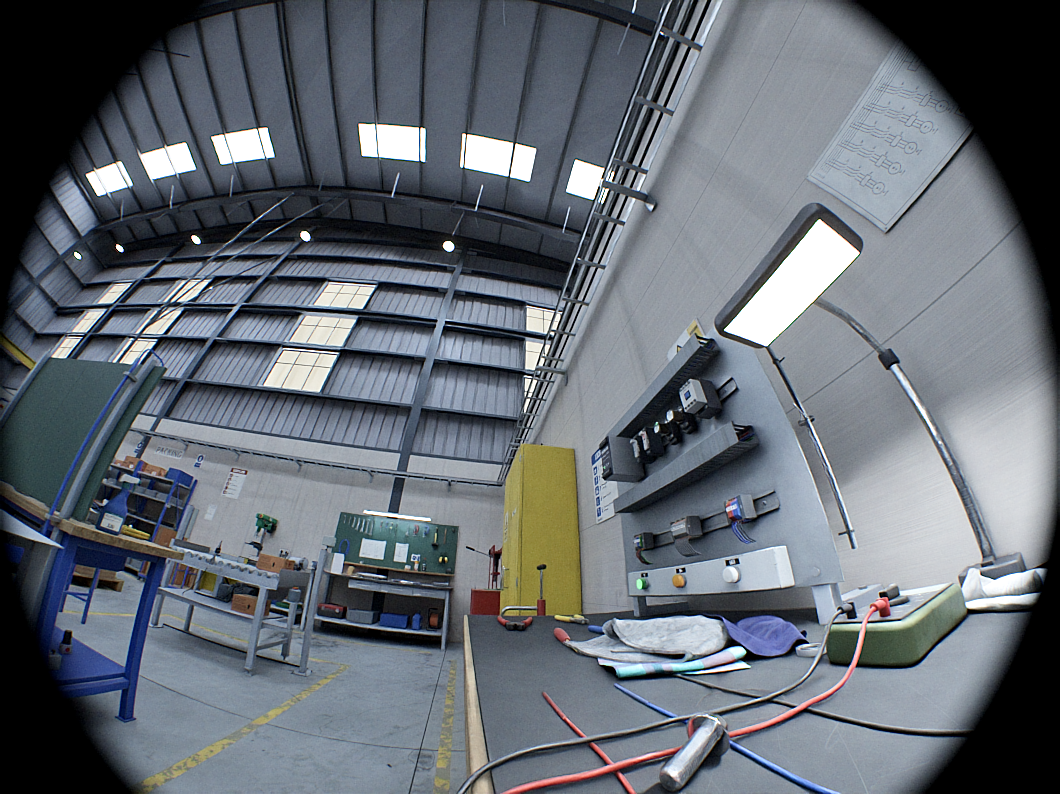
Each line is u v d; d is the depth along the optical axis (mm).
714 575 473
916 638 107
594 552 1540
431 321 7392
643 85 4984
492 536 4988
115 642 915
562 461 2030
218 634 1945
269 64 4266
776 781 65
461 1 3729
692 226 942
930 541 252
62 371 664
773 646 245
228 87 4291
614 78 5058
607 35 4211
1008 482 154
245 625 2544
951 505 231
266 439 4833
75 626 759
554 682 245
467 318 7892
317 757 832
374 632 3795
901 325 320
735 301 314
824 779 55
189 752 520
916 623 113
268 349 6049
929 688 71
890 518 324
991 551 148
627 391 1410
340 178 7829
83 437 607
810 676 154
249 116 5291
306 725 1064
